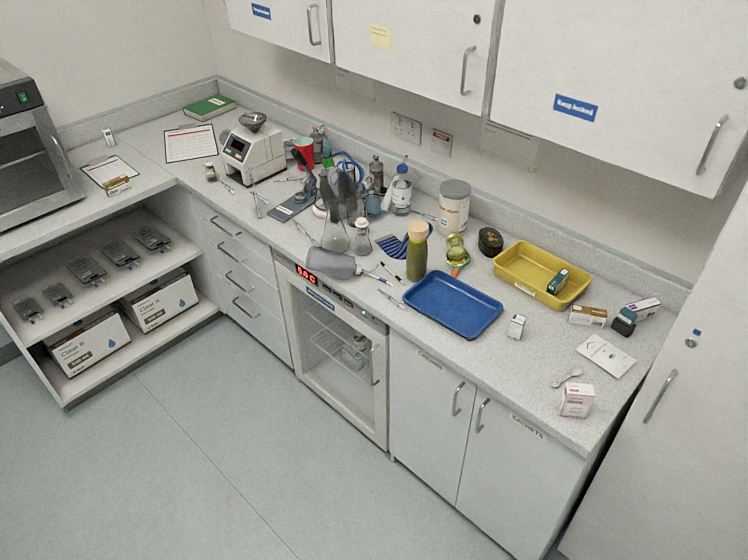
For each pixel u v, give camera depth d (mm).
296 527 1987
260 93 2532
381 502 2056
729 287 956
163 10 2384
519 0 1159
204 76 2675
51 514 2032
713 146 1034
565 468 1359
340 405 2228
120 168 2200
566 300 1511
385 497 2071
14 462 2197
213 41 2592
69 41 2169
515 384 1362
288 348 2308
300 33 1711
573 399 1238
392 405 1875
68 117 2299
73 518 2020
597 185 1548
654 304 1493
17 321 2110
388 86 1931
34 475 2153
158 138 2408
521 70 1238
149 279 2307
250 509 2041
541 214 1739
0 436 2289
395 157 2067
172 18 2429
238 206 1986
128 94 2441
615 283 1638
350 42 1577
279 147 2094
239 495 2083
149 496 2083
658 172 1134
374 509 2036
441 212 1785
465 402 1533
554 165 1615
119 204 2026
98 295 2218
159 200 2519
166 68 2515
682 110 1041
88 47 2231
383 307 1577
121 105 2441
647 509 1400
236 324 2776
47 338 2270
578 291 1539
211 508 2045
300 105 2358
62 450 2237
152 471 2162
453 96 1413
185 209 2335
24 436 2289
